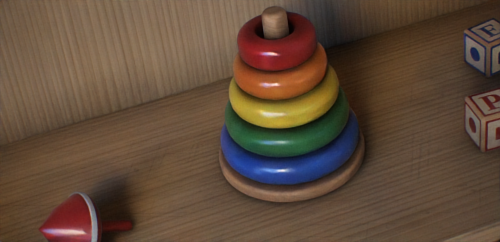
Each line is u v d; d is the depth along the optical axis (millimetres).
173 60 843
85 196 688
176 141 804
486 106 730
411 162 742
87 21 796
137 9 805
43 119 834
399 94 815
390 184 725
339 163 718
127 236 718
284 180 711
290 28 705
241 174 730
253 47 681
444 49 860
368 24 888
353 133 730
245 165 719
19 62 797
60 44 800
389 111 798
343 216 704
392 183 726
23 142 832
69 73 818
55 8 781
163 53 836
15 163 809
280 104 693
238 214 721
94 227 676
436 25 894
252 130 709
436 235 676
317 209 714
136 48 825
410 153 751
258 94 692
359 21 883
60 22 789
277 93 687
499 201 694
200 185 754
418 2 893
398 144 762
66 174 788
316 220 705
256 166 714
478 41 806
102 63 823
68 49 805
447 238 672
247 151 724
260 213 719
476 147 746
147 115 839
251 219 715
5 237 735
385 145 763
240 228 709
